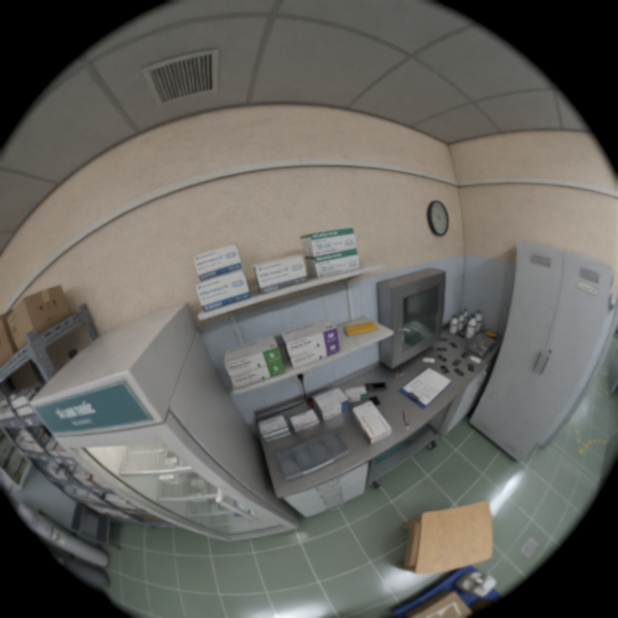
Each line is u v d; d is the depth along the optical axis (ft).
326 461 2.480
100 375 0.879
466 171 3.284
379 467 3.958
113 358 1.128
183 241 2.474
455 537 1.069
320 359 2.873
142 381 1.020
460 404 3.723
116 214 1.834
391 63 0.877
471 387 3.661
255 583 1.457
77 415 0.767
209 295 2.099
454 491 2.760
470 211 3.860
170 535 2.381
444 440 4.386
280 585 1.449
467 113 1.490
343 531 2.833
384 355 4.285
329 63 1.068
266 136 2.271
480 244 3.992
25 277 1.076
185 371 1.844
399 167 3.065
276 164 2.452
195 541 2.433
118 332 1.977
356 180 2.995
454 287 4.914
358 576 1.503
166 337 1.640
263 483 2.666
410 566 1.055
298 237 3.044
